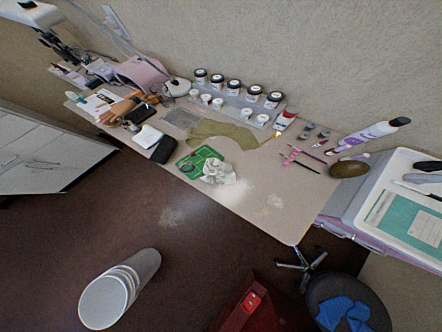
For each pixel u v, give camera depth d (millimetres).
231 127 486
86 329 850
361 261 791
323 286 549
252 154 438
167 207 1116
